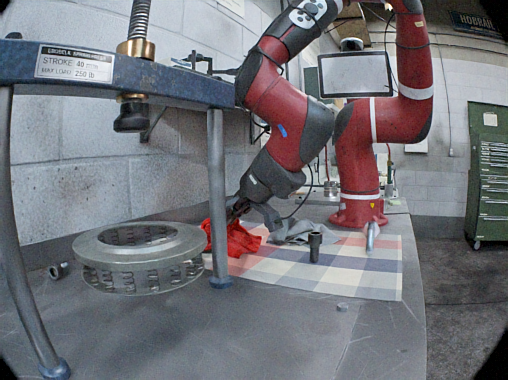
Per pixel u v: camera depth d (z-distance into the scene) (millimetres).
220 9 986
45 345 161
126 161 686
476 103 2508
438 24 2635
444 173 2988
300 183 503
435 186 3082
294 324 309
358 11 2182
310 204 1190
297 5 455
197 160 938
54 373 157
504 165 2076
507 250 2041
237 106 1120
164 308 348
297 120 445
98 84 212
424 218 3200
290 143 469
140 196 730
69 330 253
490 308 1206
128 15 616
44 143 468
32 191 447
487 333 967
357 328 297
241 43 1146
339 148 801
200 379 211
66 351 211
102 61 211
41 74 158
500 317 1037
